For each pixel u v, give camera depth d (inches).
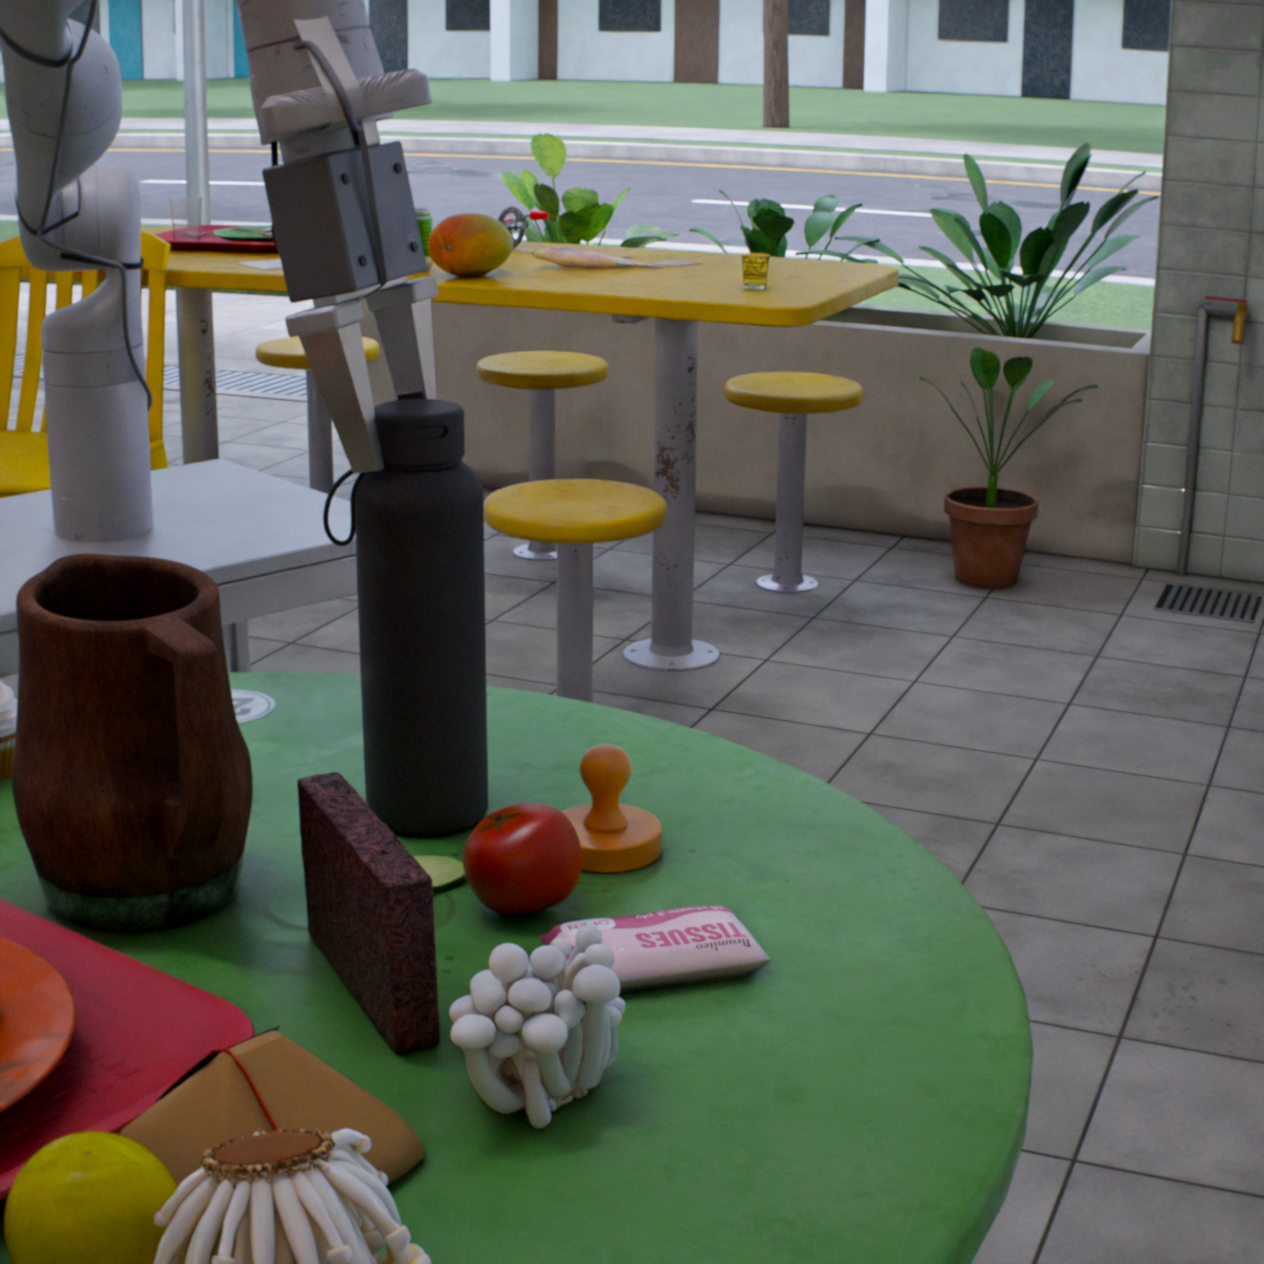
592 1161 31.58
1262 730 133.71
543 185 189.39
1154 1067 90.07
